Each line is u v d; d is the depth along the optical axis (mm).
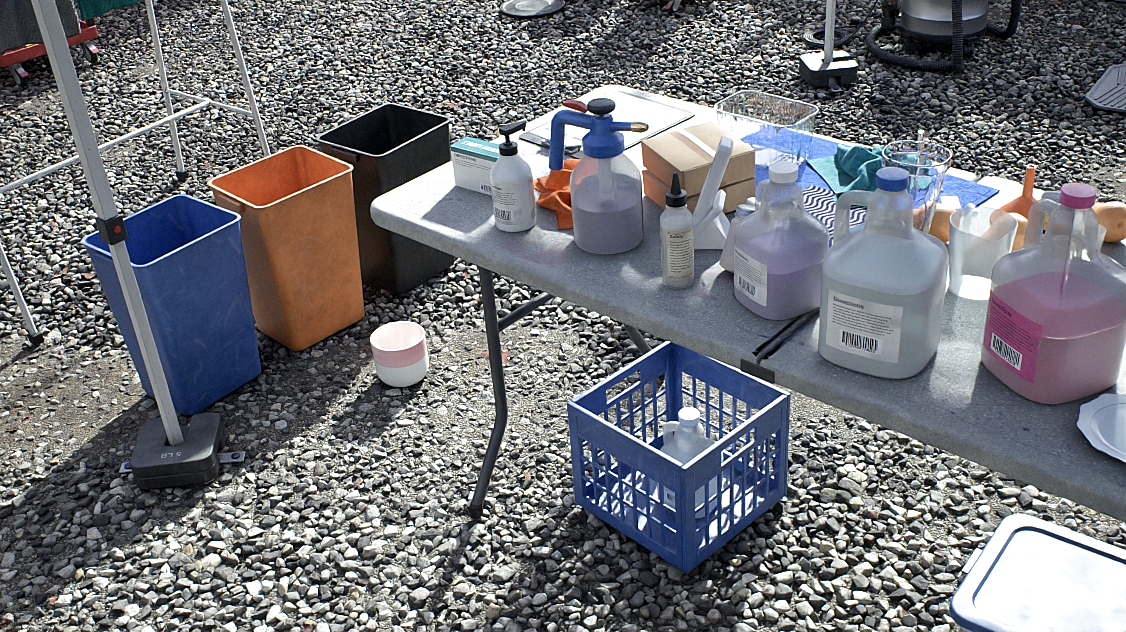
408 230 2245
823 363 1753
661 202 2200
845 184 2229
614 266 2039
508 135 2095
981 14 4711
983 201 2145
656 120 2551
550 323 3310
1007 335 1639
